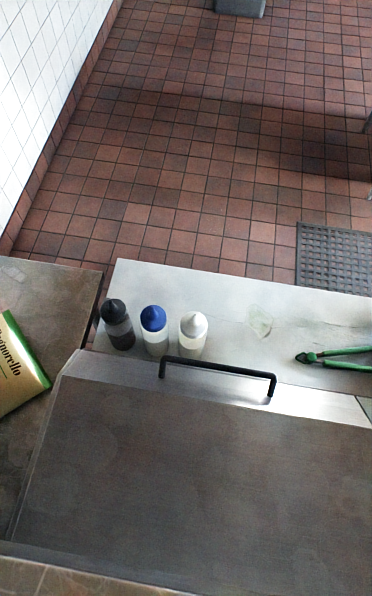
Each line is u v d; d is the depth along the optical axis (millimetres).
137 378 698
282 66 2929
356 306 950
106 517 575
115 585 166
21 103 1961
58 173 2361
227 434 636
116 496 589
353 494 600
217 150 2487
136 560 552
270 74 2879
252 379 754
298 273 2068
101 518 575
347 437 639
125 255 2094
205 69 2883
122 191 2303
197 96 2734
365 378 866
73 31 2428
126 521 574
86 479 598
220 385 716
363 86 2850
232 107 2690
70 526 569
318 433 641
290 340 904
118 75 2819
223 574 547
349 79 2884
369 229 2227
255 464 616
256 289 964
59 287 965
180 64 2903
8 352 821
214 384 716
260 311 936
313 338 908
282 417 651
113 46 2986
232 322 920
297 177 2399
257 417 650
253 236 2178
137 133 2539
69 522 571
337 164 2463
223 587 184
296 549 564
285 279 2055
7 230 2013
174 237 2158
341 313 940
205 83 2805
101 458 613
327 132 2600
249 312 934
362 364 882
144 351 880
